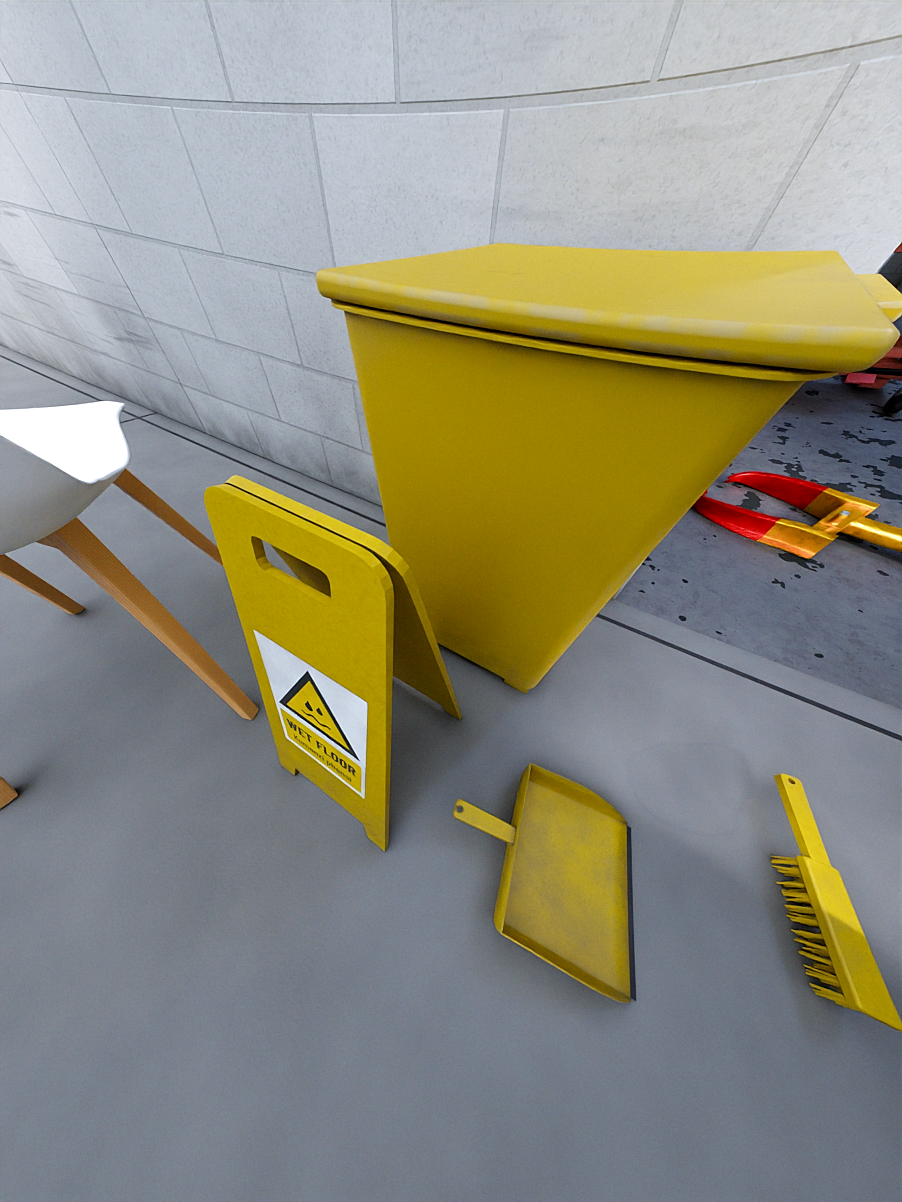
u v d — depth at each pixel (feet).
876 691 2.675
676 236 1.683
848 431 5.655
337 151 2.168
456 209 2.025
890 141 1.357
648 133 1.567
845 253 1.514
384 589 0.722
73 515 1.380
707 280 1.071
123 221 3.418
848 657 2.865
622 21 1.466
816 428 5.744
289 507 0.817
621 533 1.205
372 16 1.796
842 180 1.431
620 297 0.919
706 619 3.086
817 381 7.172
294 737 1.693
